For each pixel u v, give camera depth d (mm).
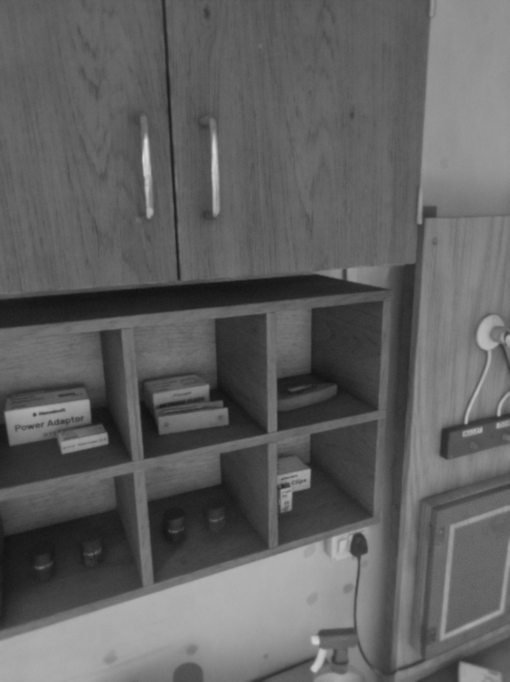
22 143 503
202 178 582
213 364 919
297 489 952
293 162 623
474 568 1083
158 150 556
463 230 922
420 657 1153
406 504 1024
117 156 541
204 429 762
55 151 517
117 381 706
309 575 1137
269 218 627
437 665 1186
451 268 931
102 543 814
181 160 569
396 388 1116
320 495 936
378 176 675
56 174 522
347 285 824
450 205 1062
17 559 780
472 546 1063
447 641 1102
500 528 1088
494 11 998
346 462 927
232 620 1078
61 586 723
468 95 1018
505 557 1118
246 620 1093
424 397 977
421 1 643
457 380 1002
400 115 668
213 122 538
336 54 614
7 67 484
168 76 548
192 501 925
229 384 870
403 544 1049
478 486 1077
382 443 839
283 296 735
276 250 640
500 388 1058
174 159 566
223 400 875
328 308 920
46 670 930
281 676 1138
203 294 766
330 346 929
